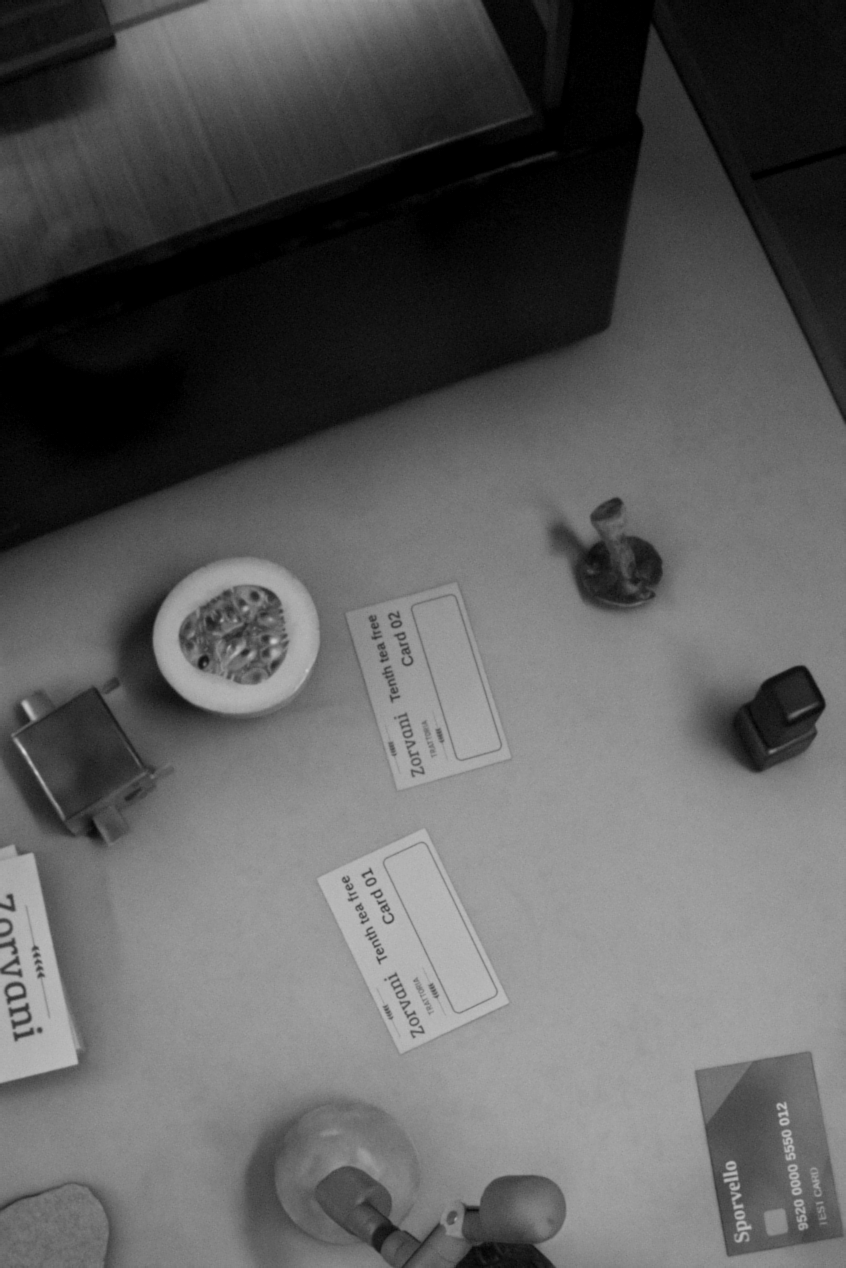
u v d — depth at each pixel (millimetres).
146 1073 908
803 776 930
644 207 955
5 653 923
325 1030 912
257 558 884
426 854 921
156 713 923
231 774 922
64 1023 889
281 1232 903
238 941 915
